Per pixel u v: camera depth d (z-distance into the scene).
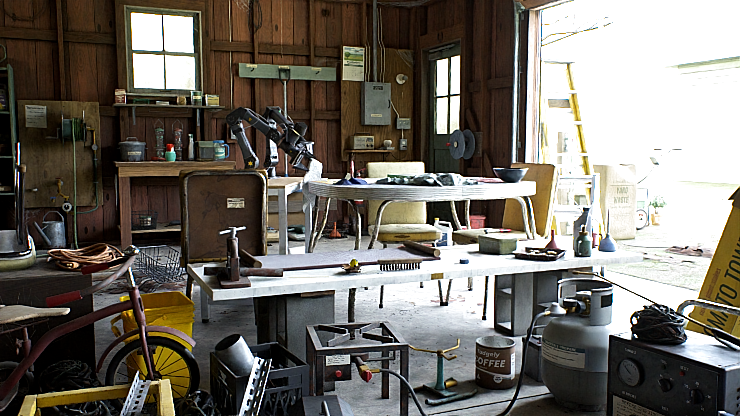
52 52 6.309
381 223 4.390
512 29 6.131
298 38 7.208
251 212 3.099
